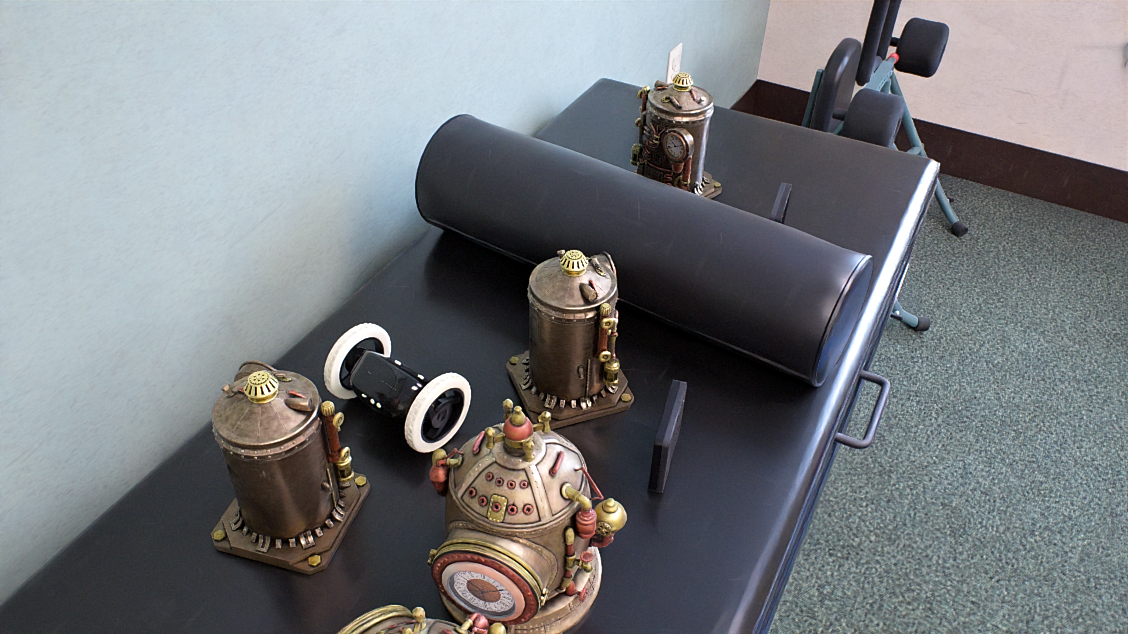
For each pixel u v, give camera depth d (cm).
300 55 107.8
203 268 105.6
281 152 110.5
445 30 131.9
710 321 103.1
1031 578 165.4
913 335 216.9
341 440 97.4
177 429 110.7
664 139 125.4
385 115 126.1
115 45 86.0
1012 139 260.1
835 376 107.1
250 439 77.0
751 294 99.3
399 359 107.4
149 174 94.4
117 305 96.4
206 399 113.5
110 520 88.7
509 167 113.4
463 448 78.3
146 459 107.8
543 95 165.2
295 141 112.0
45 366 91.1
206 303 107.9
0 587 95.3
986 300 228.0
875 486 181.0
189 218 101.2
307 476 81.5
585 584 81.6
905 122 242.1
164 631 79.7
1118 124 244.3
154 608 81.4
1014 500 179.1
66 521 100.2
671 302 104.8
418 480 93.5
